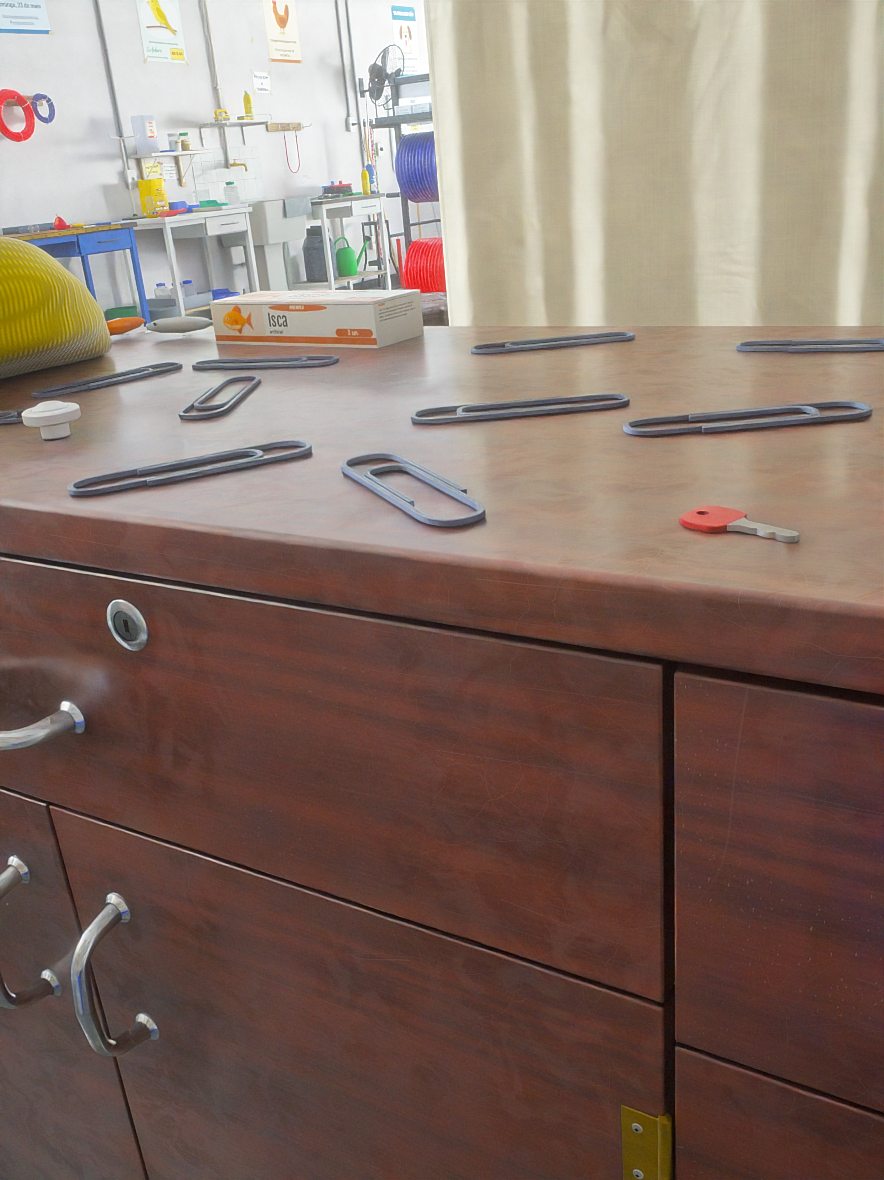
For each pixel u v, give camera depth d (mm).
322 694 493
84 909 679
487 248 1206
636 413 619
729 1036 445
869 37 941
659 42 1035
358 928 544
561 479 508
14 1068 825
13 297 872
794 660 364
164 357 976
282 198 8787
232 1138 691
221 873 587
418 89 5456
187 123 7790
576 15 1065
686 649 383
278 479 551
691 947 437
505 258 1210
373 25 9548
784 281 1058
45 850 676
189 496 535
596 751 425
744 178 1036
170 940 640
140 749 583
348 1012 575
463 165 1172
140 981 676
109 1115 771
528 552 419
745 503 452
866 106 961
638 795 422
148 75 7424
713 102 1031
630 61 1049
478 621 427
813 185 1019
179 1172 748
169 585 520
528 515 462
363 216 9776
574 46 1079
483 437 597
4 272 869
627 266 1126
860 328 812
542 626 412
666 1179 493
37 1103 827
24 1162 885
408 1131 588
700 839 415
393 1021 558
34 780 651
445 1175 586
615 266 1129
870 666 351
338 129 9305
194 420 706
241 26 8138
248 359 904
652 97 1056
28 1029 786
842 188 1007
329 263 8646
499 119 1152
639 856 434
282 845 550
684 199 1085
